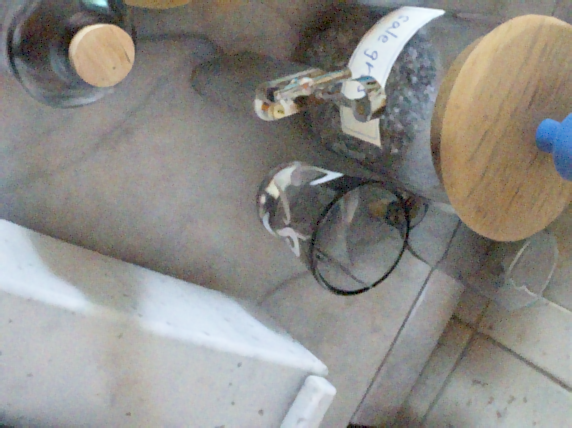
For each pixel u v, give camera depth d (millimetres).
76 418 203
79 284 207
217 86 248
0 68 228
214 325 238
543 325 361
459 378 392
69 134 251
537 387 350
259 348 238
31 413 193
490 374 377
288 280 332
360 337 373
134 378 210
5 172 241
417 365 409
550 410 338
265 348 241
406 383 410
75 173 257
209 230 299
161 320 214
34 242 224
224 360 227
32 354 188
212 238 301
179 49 264
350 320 364
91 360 200
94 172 262
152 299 232
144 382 213
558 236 373
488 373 378
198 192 290
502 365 373
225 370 229
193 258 299
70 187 258
